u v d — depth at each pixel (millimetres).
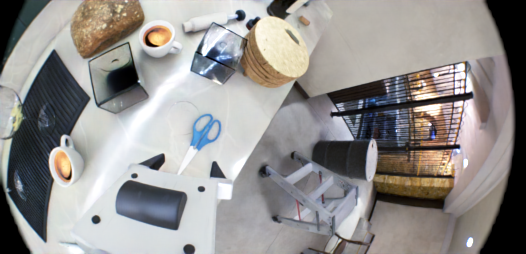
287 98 1636
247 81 335
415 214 2063
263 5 388
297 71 284
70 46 121
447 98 629
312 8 549
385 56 794
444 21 248
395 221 2482
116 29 157
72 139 135
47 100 91
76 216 108
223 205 1165
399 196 2826
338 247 1383
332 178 1137
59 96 112
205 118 281
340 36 926
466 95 400
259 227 1320
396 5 460
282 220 1306
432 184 1658
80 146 145
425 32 423
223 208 1161
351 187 983
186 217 69
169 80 248
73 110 137
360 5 635
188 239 55
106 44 164
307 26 495
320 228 849
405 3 402
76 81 139
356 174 1259
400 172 1977
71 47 123
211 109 288
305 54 306
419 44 516
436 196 1666
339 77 1251
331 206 1128
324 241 1923
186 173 252
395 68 797
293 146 1625
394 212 2697
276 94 375
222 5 315
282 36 274
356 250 2196
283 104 1597
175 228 58
